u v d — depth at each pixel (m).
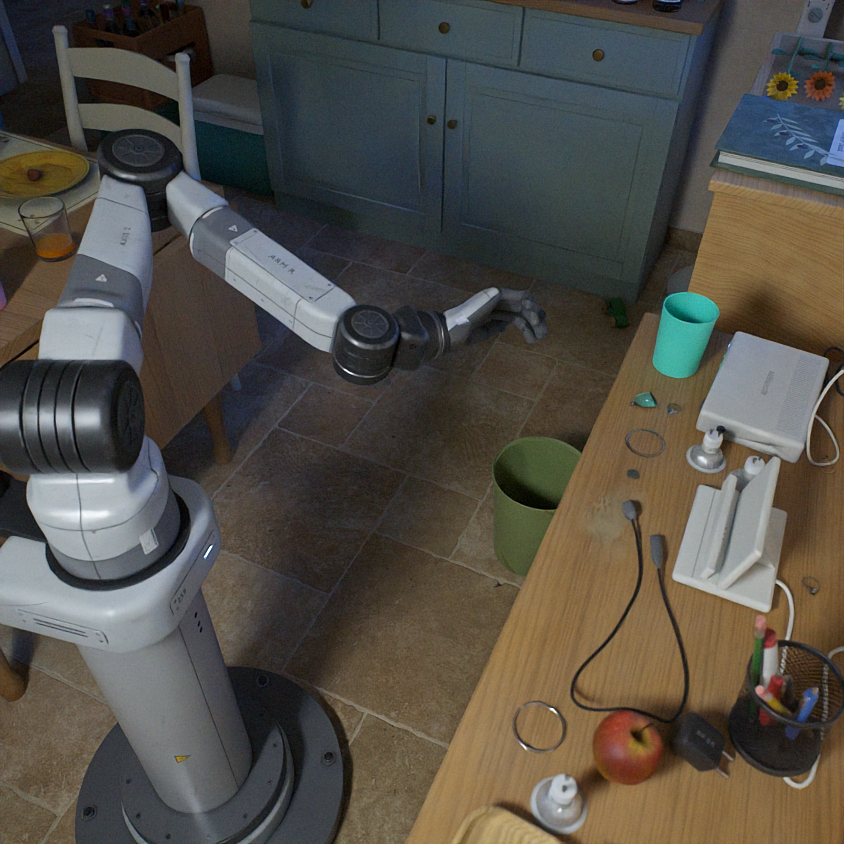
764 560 0.884
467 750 0.746
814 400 1.054
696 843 0.692
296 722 1.564
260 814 1.357
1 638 1.733
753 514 0.868
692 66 2.179
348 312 0.942
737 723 0.739
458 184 2.636
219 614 1.788
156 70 1.784
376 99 2.568
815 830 0.702
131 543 0.878
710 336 1.210
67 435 0.769
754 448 1.030
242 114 2.938
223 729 1.241
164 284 1.514
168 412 1.647
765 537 0.823
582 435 2.224
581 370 2.426
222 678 1.197
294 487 2.063
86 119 1.943
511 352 2.480
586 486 0.987
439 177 2.649
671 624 0.849
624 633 0.840
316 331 0.959
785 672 0.811
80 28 2.914
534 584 0.881
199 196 1.004
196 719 1.162
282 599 1.820
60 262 1.422
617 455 1.026
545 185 2.511
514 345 2.506
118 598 0.891
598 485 0.988
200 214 0.988
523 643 0.828
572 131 2.365
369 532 1.965
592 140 2.357
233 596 1.822
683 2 2.152
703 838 0.696
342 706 1.639
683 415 1.083
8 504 0.974
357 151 2.722
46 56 4.145
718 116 2.598
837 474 1.011
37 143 1.743
